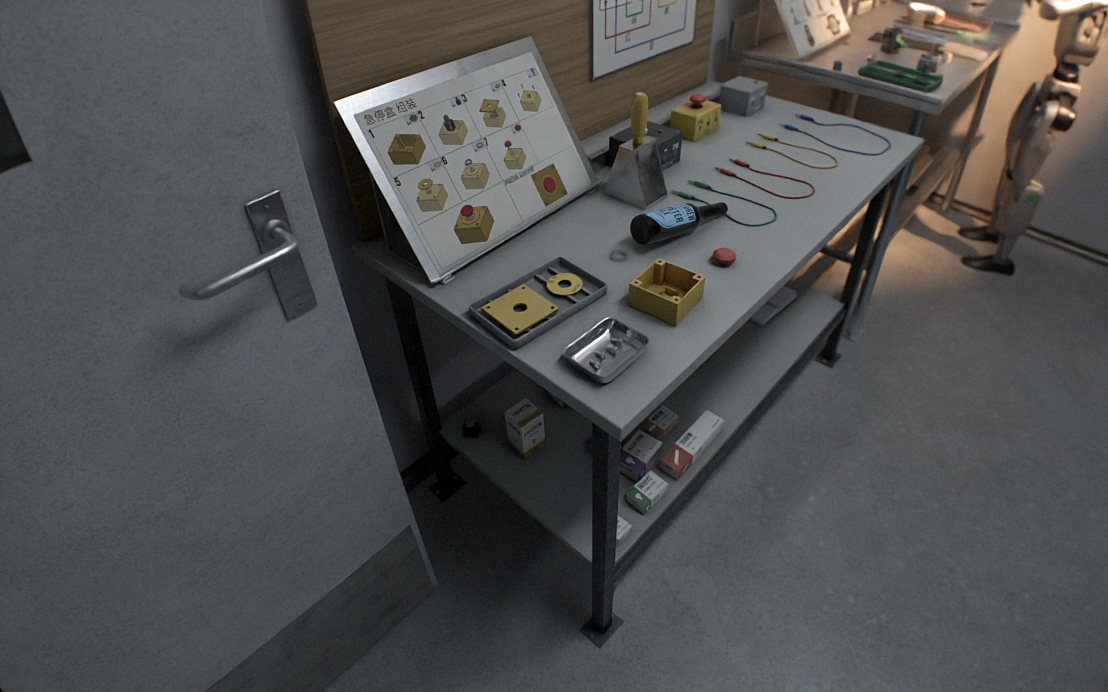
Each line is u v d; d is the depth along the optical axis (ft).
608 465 2.988
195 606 2.766
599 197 4.176
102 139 1.808
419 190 3.377
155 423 2.301
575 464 4.491
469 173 3.602
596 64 4.680
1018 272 7.593
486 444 4.651
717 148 4.781
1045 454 5.283
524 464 4.498
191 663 2.862
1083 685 3.592
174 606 2.666
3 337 1.761
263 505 2.892
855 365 6.333
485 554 4.730
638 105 3.773
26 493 1.965
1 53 1.496
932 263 7.791
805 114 5.333
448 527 4.924
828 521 4.884
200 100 2.006
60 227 1.799
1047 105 6.338
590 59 4.629
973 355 6.390
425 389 4.450
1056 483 5.019
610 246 3.682
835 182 4.299
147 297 2.110
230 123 2.119
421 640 4.178
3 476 1.879
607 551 3.502
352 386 3.066
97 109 1.764
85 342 1.984
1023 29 7.272
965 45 6.449
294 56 3.169
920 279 7.517
